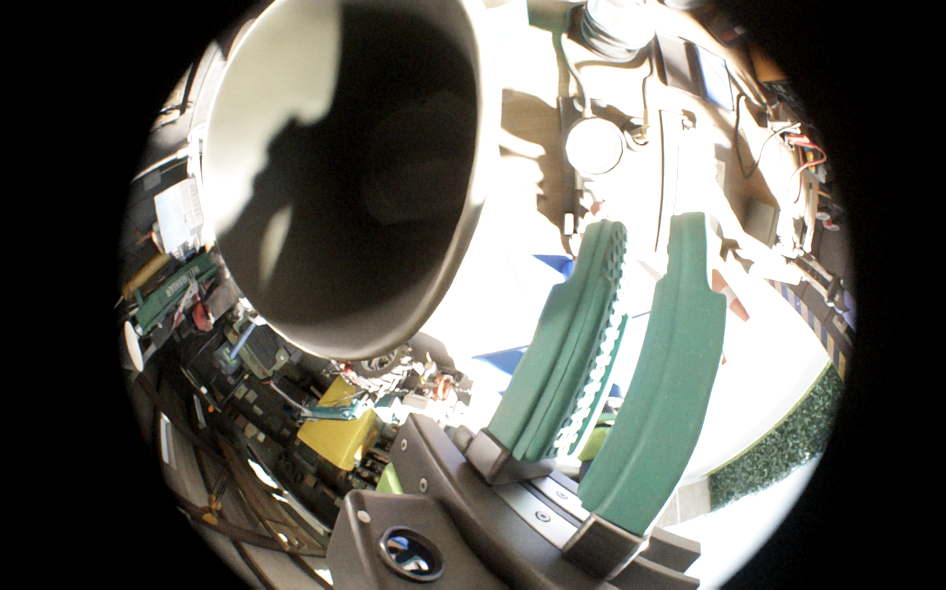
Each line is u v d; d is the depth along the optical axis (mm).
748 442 1998
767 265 190
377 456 2432
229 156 68
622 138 166
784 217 90
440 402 1498
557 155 255
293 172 150
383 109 162
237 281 110
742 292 814
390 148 208
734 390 1263
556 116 223
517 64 188
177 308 420
